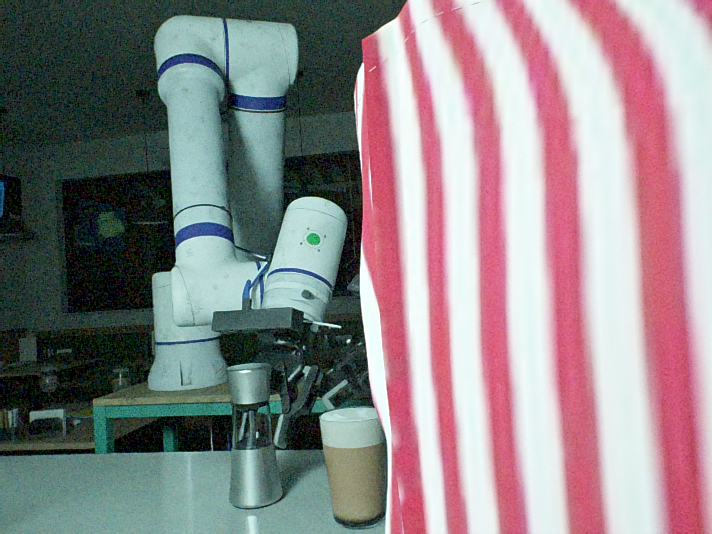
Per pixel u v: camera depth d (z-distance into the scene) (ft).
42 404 16.544
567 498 0.248
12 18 10.315
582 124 0.247
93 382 12.788
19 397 16.690
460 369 0.282
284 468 2.727
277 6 10.372
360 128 0.384
